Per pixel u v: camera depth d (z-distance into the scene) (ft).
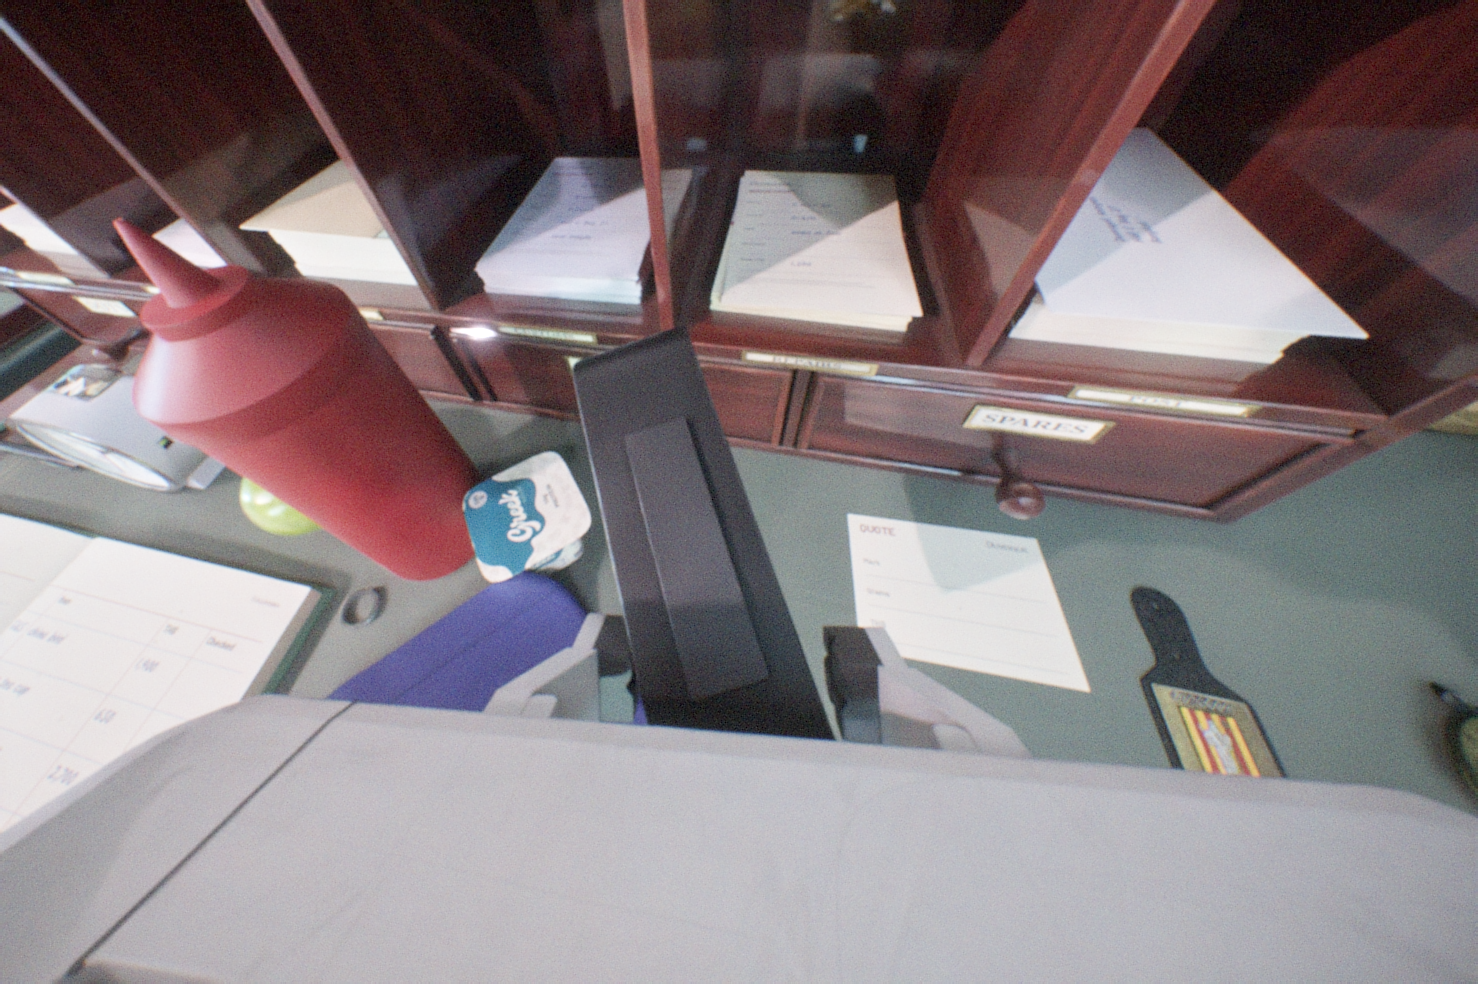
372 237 0.944
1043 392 0.764
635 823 0.205
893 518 0.968
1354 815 0.196
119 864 0.197
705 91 0.926
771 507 1.010
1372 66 0.716
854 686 0.342
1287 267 0.720
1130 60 0.469
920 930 0.165
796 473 1.057
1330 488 0.923
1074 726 0.727
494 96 1.112
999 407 0.810
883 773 0.223
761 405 0.969
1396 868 0.177
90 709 0.828
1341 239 0.730
